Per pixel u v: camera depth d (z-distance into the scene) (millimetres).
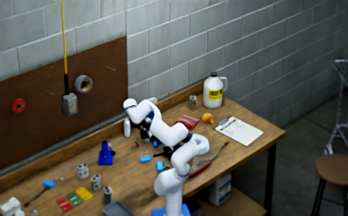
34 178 3991
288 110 6058
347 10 6262
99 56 4095
